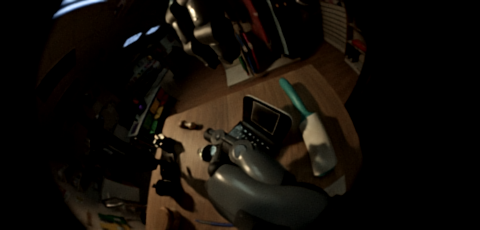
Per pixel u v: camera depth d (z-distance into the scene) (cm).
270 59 141.3
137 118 194.9
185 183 20.4
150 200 20.1
